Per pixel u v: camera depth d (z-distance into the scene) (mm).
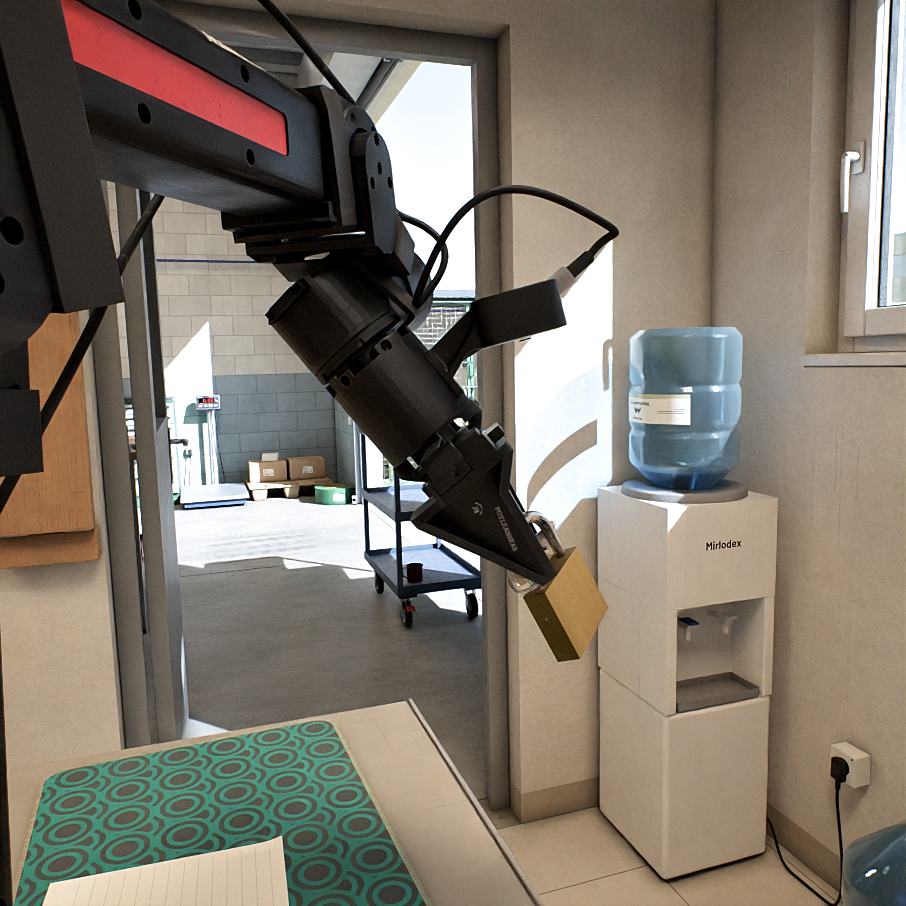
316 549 5269
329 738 673
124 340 7343
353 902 467
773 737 1980
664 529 1733
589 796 2158
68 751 1696
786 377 1856
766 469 1942
